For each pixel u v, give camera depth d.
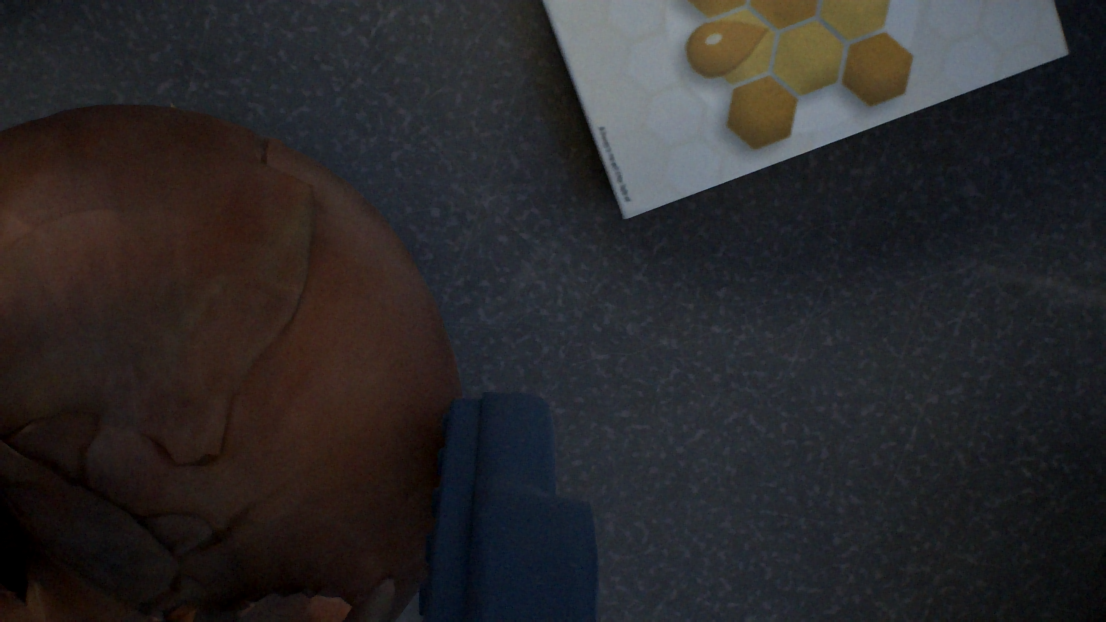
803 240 0.260
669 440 0.268
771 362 0.265
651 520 0.272
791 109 0.230
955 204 0.258
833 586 0.276
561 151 0.255
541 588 0.116
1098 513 0.273
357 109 0.253
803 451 0.269
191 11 0.248
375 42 0.250
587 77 0.229
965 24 0.227
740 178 0.257
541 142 0.255
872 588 0.276
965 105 0.254
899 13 0.227
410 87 0.252
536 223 0.258
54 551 0.132
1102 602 0.217
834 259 0.261
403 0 0.248
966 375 0.266
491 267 0.260
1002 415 0.268
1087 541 0.274
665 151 0.232
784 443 0.269
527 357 0.264
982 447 0.270
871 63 0.229
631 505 0.271
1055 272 0.262
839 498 0.272
